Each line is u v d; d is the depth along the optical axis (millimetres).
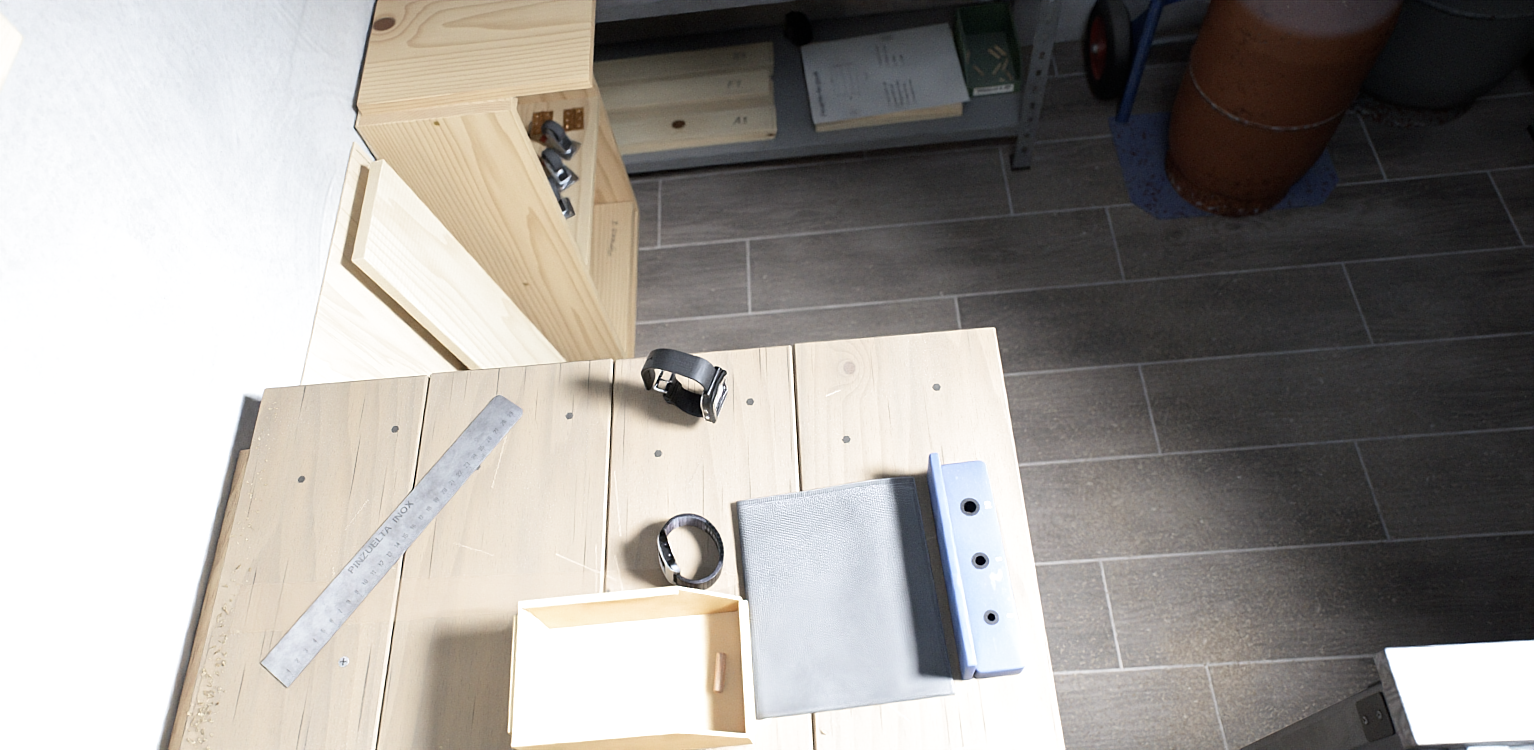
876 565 793
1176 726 1461
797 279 1910
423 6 1316
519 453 890
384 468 898
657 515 847
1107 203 1914
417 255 1269
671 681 776
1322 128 1638
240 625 841
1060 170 1964
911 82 1902
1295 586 1537
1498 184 1837
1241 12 1522
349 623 831
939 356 889
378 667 810
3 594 684
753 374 902
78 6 801
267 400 947
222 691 815
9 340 711
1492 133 1892
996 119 1875
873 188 1994
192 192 924
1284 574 1547
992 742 732
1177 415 1692
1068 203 1925
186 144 921
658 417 892
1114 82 1921
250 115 1031
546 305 1619
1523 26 1672
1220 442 1661
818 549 810
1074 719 1481
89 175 798
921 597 780
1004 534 806
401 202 1251
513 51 1256
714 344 1862
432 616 826
